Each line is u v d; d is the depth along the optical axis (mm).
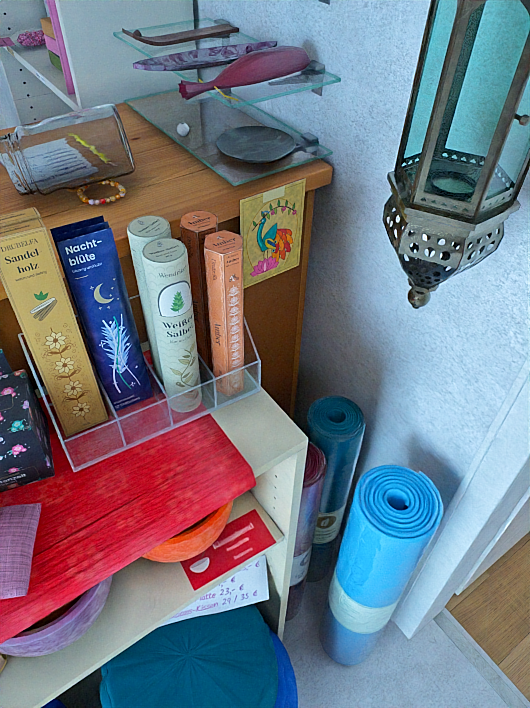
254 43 849
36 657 745
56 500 622
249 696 915
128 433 686
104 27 931
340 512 1189
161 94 1011
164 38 878
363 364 1039
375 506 857
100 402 675
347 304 1002
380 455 1124
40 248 534
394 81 709
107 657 749
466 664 1305
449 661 1309
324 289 1045
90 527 597
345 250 941
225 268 582
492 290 715
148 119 934
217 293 610
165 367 655
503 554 1491
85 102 986
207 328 703
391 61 700
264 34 886
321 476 919
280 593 1050
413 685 1271
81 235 576
